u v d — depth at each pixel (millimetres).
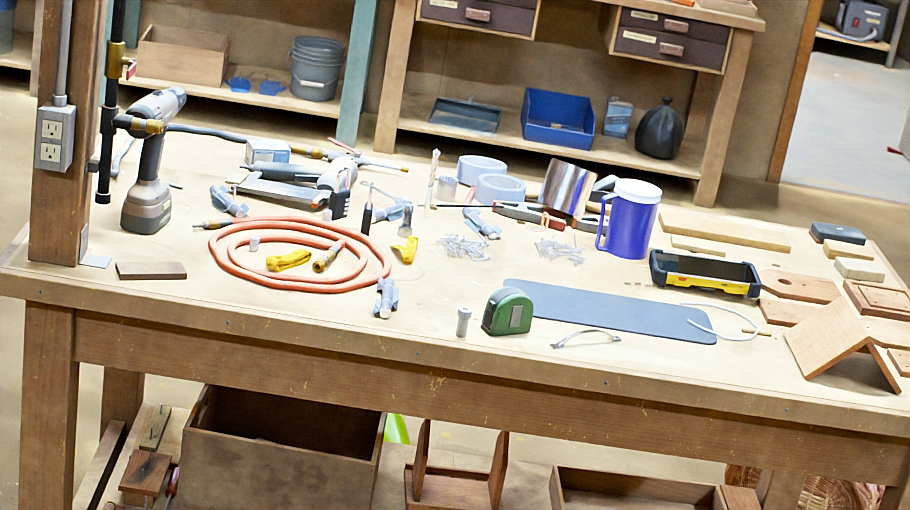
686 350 2513
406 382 2481
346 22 6429
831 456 2537
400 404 2497
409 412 2503
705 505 3386
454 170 3231
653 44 5858
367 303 2462
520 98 6561
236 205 2729
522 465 3435
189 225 2650
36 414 2484
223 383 2483
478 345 2384
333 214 2795
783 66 6498
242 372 2474
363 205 2913
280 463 2934
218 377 2478
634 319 2591
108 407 3311
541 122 6416
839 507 3486
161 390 3809
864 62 10059
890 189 6992
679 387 2392
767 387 2425
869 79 9509
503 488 3318
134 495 2960
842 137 7812
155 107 2473
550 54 6483
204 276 2446
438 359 2373
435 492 3212
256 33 6447
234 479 2955
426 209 2894
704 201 6138
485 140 6040
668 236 3067
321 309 2406
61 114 2225
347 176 2801
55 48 2236
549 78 6525
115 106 2315
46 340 2430
